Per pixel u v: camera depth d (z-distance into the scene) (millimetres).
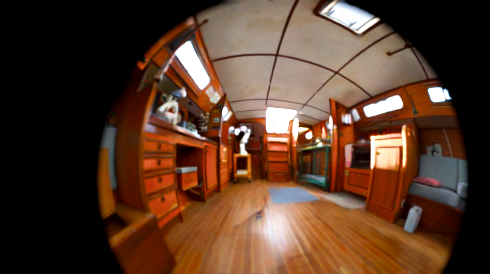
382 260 379
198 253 460
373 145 1028
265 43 610
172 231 553
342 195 1829
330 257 530
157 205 411
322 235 766
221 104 1537
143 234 160
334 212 1170
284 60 934
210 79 929
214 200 1389
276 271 449
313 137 3499
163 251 249
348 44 444
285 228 878
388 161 834
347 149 1870
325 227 877
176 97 548
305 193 1960
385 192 877
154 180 400
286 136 3373
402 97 688
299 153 5025
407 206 694
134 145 186
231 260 484
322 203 1471
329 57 762
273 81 1431
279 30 421
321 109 2310
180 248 433
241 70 1038
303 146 5556
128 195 191
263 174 3397
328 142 2225
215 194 1658
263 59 892
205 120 1403
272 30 416
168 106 494
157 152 410
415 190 600
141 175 230
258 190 2082
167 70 268
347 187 1992
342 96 1576
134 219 154
